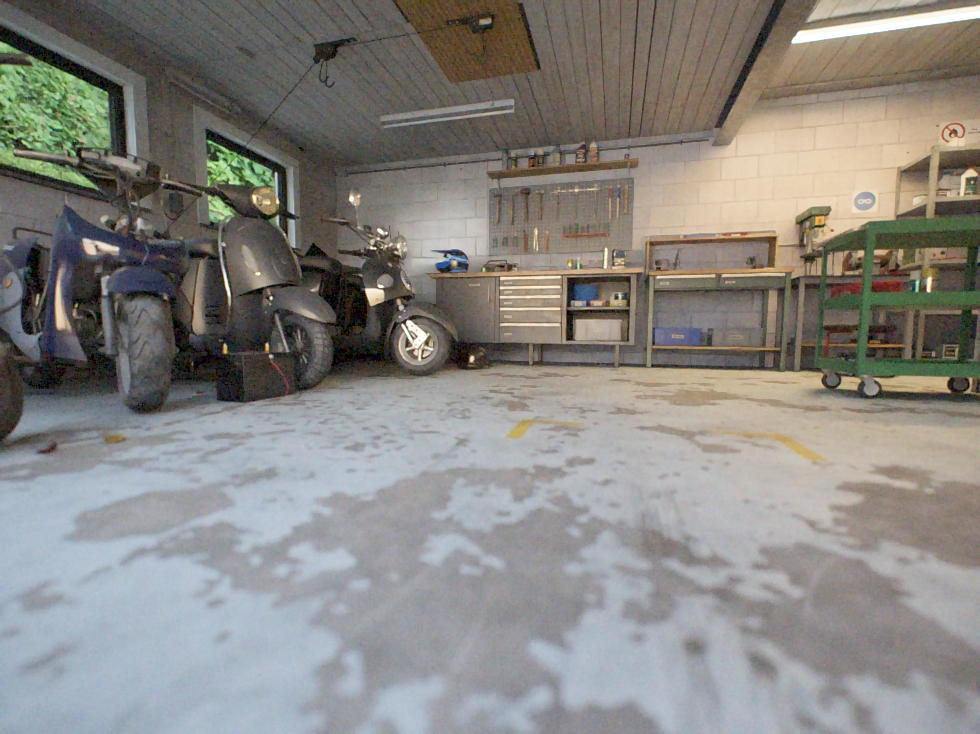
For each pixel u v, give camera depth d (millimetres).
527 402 2021
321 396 2153
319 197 5115
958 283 3916
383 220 5276
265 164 4415
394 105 3872
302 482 933
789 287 3720
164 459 1090
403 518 758
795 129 4141
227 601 522
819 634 473
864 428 1518
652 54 3134
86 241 1655
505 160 4721
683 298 4500
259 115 4073
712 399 2159
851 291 2325
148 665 422
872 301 2165
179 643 452
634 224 4564
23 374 2352
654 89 3584
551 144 4652
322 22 2837
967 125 3811
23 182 2575
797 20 2582
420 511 788
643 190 4517
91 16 2799
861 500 857
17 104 4220
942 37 3292
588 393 2337
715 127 4291
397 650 444
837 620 497
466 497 856
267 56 3193
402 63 3266
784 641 462
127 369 1777
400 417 1645
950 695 394
